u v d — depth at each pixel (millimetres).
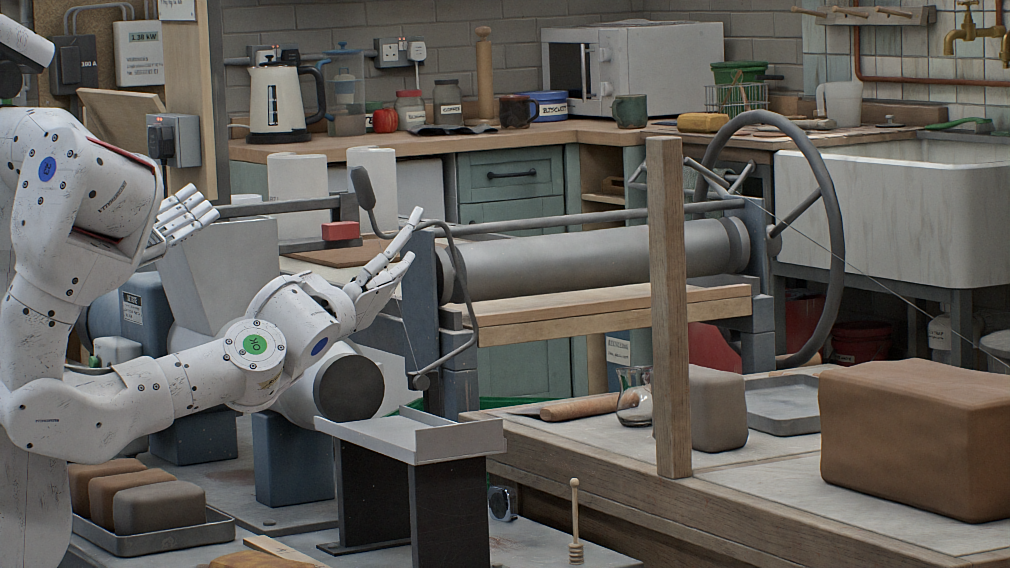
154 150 4223
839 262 3824
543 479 3410
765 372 3861
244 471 3803
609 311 3780
